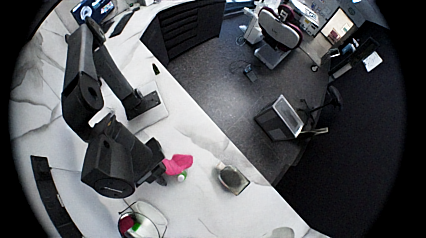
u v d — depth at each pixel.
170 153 0.469
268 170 1.387
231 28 2.105
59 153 0.167
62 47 0.290
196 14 1.200
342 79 1.344
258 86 1.725
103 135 0.109
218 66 1.753
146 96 0.499
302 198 0.712
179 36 1.338
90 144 0.101
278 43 1.203
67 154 0.211
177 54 1.625
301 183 0.891
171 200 0.410
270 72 1.843
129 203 0.374
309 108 1.612
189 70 1.686
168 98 0.534
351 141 0.613
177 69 1.675
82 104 0.091
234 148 0.499
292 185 0.988
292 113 1.123
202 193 0.433
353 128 0.660
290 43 1.015
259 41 2.031
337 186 0.439
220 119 1.523
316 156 1.080
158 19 0.911
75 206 0.112
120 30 0.642
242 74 1.755
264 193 0.448
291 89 1.801
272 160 1.429
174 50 1.506
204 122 0.519
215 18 1.433
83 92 0.089
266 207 0.426
